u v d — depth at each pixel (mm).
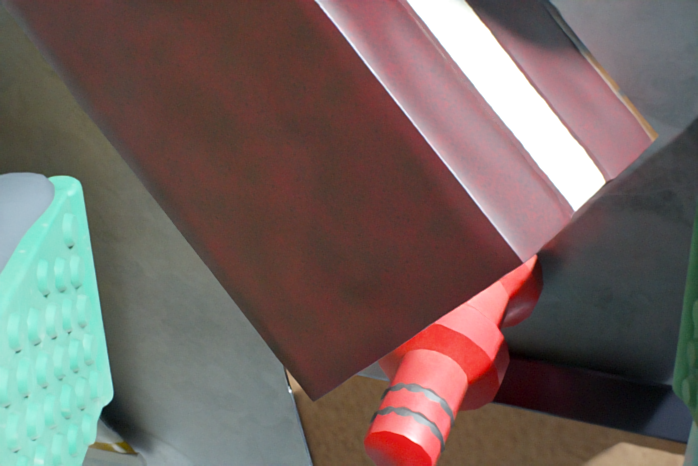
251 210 169
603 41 203
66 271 101
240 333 307
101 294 321
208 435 349
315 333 173
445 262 150
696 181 215
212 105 164
